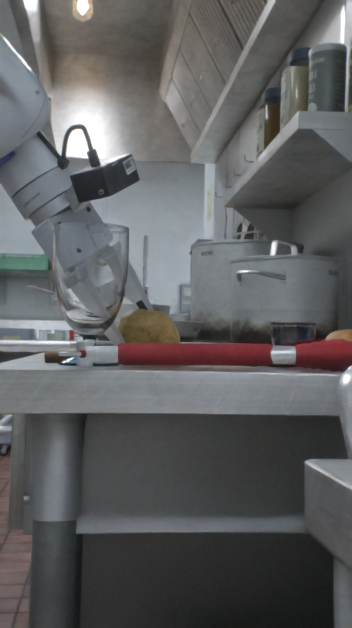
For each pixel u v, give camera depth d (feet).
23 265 21.406
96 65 15.180
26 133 2.714
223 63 10.972
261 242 6.806
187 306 23.210
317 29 8.375
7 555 11.357
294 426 3.033
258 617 4.996
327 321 5.547
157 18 13.476
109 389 2.377
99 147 15.147
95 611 4.899
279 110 6.737
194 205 23.603
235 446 3.009
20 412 2.350
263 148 6.723
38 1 11.791
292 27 8.848
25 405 2.351
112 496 2.959
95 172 2.789
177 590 4.951
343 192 6.417
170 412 2.393
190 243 23.563
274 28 8.875
